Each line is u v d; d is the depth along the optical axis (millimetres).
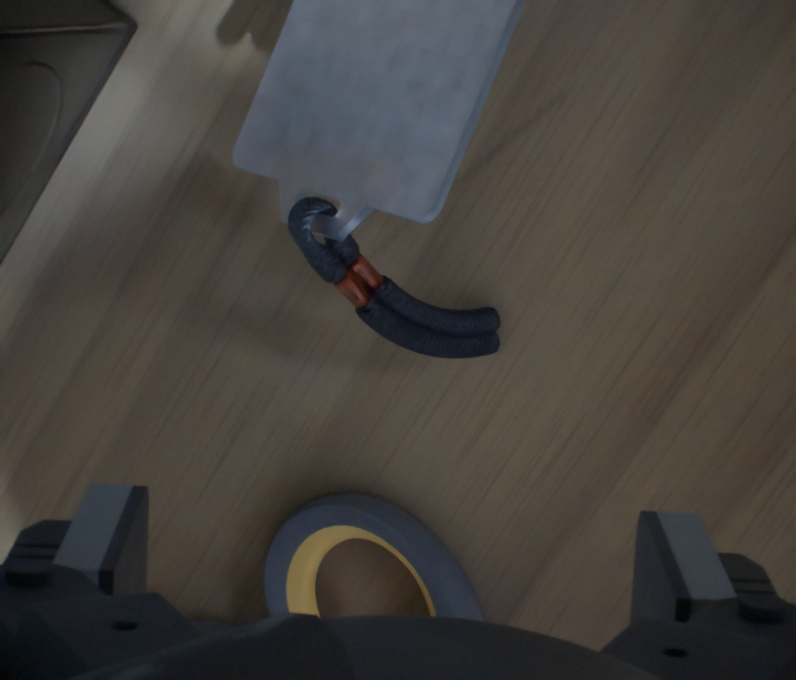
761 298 481
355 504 510
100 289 538
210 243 526
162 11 522
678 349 489
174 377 535
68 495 550
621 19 483
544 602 509
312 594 521
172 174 527
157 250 531
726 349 485
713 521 492
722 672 205
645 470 495
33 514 554
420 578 505
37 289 545
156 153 528
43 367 547
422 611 520
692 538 266
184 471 537
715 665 206
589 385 497
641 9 481
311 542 516
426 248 507
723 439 488
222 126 521
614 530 500
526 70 492
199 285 529
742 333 483
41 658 211
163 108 525
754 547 489
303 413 524
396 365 513
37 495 553
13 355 550
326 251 463
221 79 519
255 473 530
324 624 123
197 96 522
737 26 474
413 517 515
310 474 525
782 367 481
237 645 118
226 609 539
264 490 530
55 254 541
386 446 517
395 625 149
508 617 512
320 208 459
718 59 477
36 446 551
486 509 510
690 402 490
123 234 534
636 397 494
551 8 488
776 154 475
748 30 473
